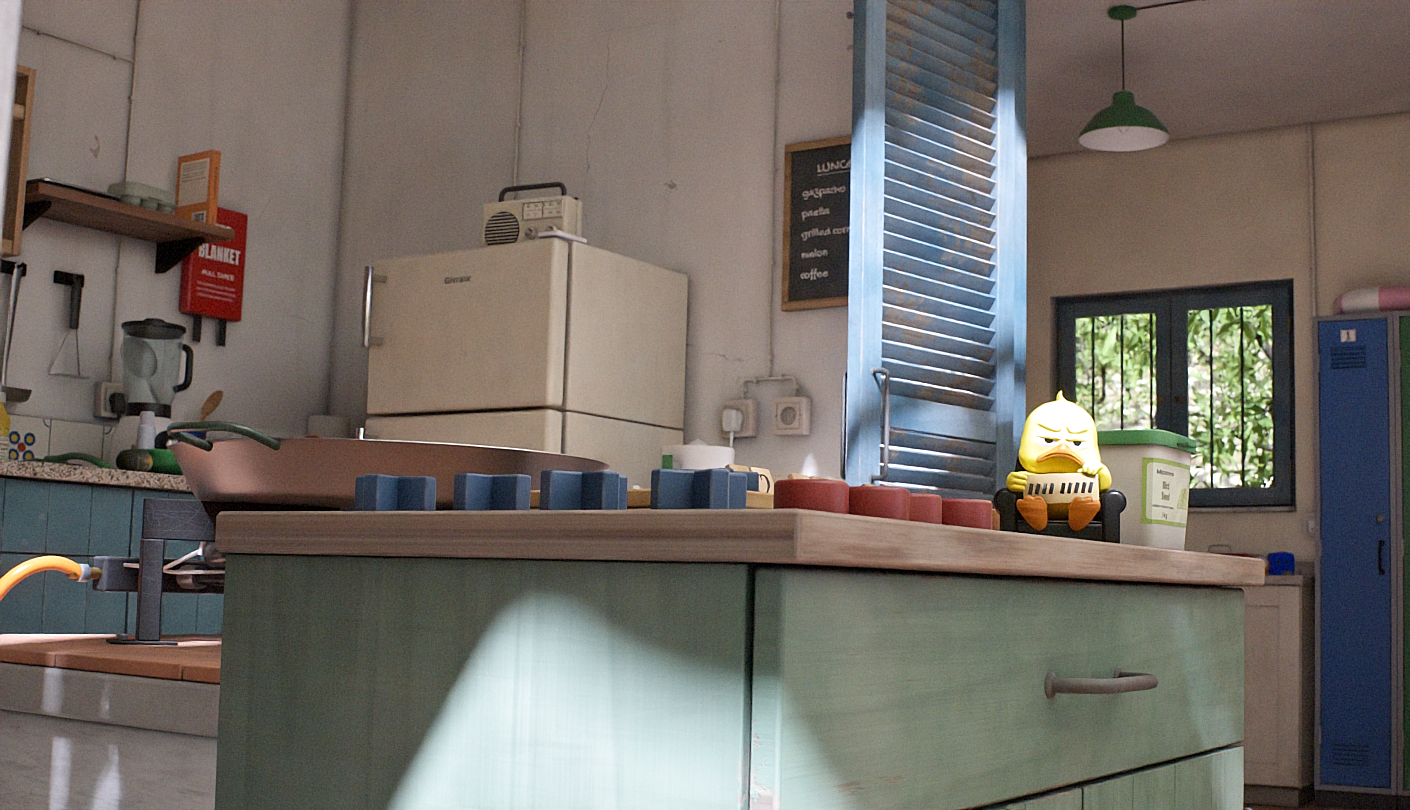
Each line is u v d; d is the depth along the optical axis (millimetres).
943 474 3170
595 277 3541
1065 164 6687
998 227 3351
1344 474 5536
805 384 3653
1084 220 6616
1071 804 1062
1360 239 5990
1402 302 5508
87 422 3841
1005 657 977
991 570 932
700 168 3876
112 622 3212
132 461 3262
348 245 4525
